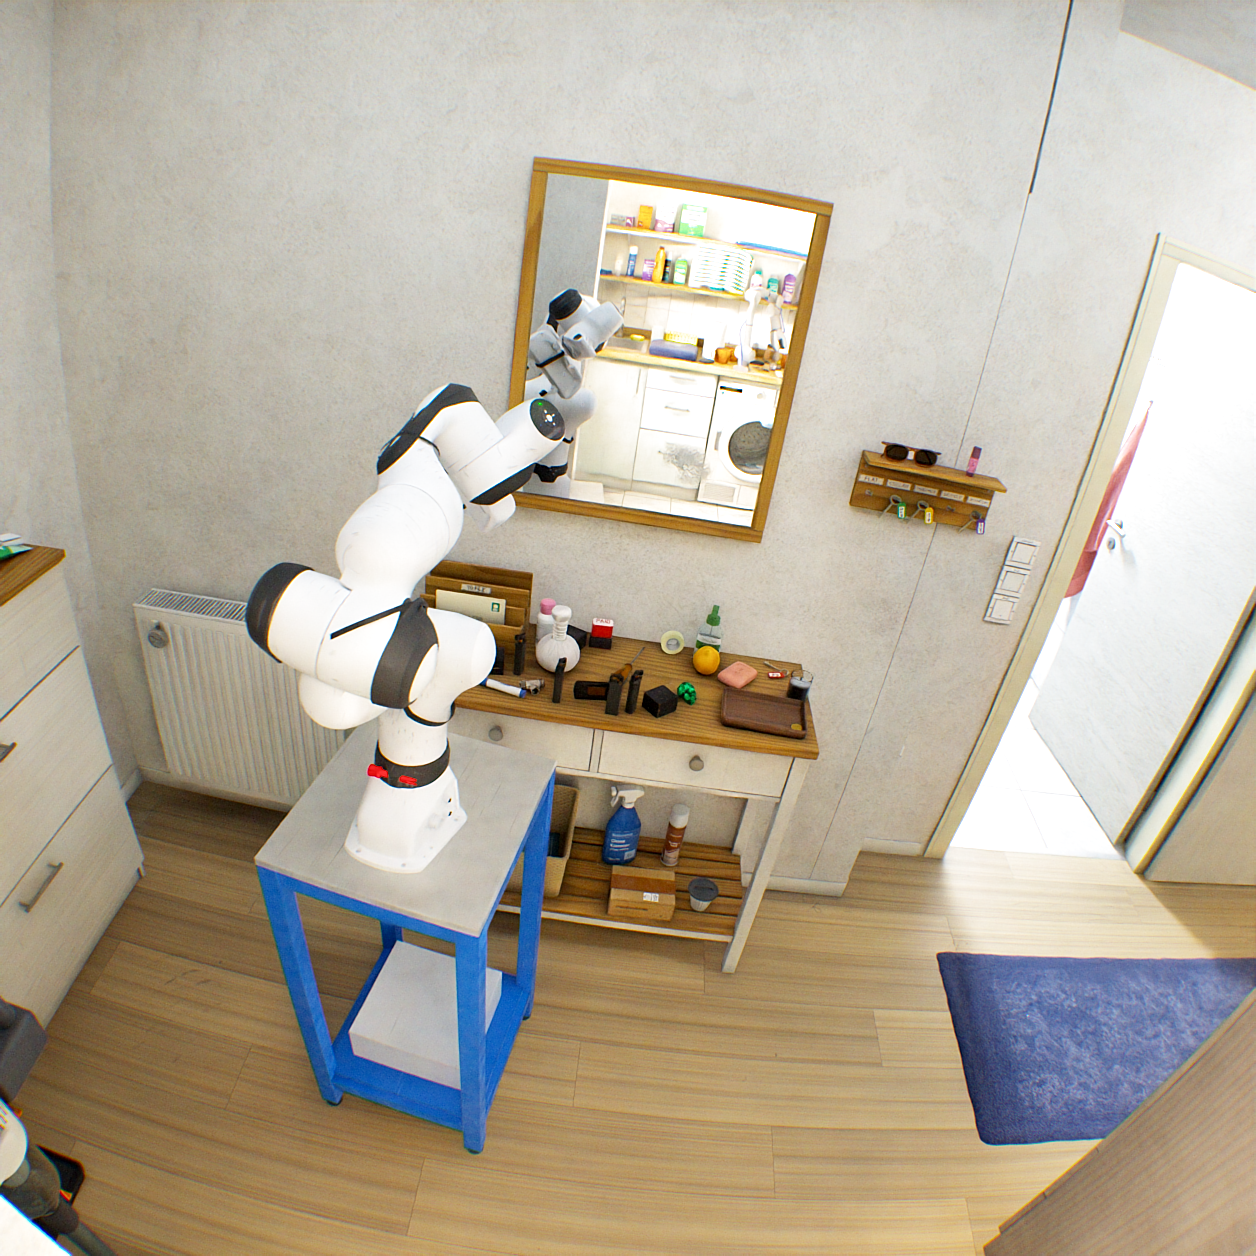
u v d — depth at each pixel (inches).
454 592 71.09
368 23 50.86
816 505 70.79
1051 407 72.81
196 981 71.06
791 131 54.71
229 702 79.18
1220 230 61.72
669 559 74.26
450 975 67.82
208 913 78.47
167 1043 64.43
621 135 55.56
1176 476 102.29
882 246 58.88
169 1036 65.11
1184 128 57.28
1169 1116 42.16
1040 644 86.22
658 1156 64.80
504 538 73.92
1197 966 89.73
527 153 56.48
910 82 51.91
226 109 54.07
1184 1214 37.47
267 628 31.14
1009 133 53.15
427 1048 61.11
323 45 51.66
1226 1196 34.73
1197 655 96.49
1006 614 84.44
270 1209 53.87
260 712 79.77
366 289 62.39
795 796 70.40
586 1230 57.86
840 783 87.05
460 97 54.17
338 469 70.94
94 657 80.17
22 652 56.04
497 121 55.17
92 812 68.53
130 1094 58.96
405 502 33.44
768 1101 70.98
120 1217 49.28
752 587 75.32
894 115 53.40
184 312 63.27
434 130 55.54
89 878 68.32
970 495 68.70
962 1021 80.93
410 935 81.89
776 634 77.78
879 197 56.88
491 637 45.71
